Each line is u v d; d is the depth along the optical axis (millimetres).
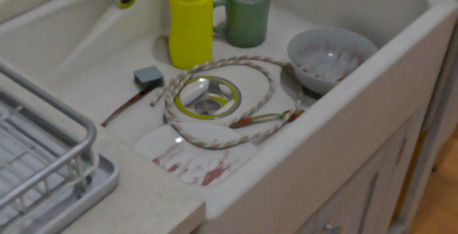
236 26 1089
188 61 1052
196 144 917
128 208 585
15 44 881
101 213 579
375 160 1093
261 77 1057
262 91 1030
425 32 884
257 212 708
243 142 916
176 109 991
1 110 675
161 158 901
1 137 644
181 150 914
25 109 668
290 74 1066
